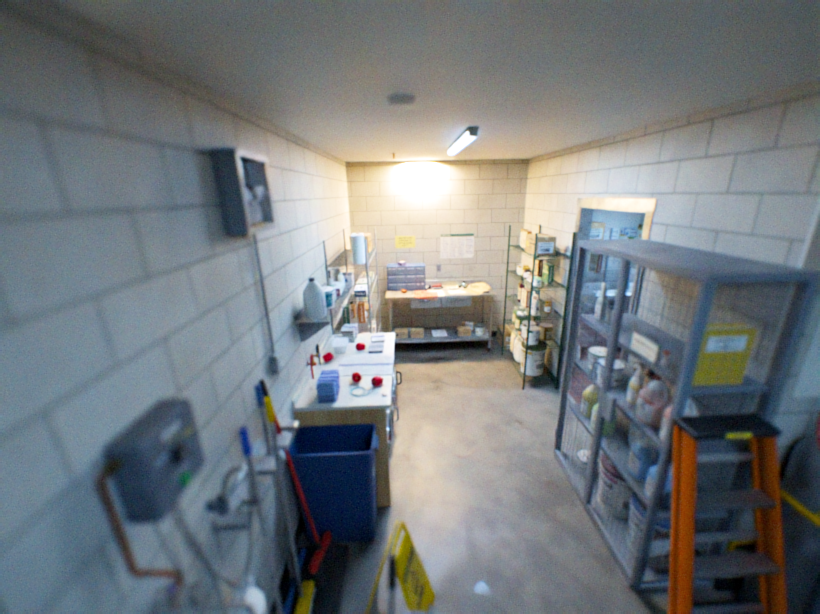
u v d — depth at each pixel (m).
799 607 1.785
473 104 1.839
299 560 2.229
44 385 0.773
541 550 2.337
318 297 2.483
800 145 1.578
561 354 4.092
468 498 2.744
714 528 2.078
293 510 2.358
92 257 0.901
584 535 2.433
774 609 1.672
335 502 2.290
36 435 0.754
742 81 1.528
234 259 1.648
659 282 2.483
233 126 1.678
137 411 1.035
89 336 0.886
